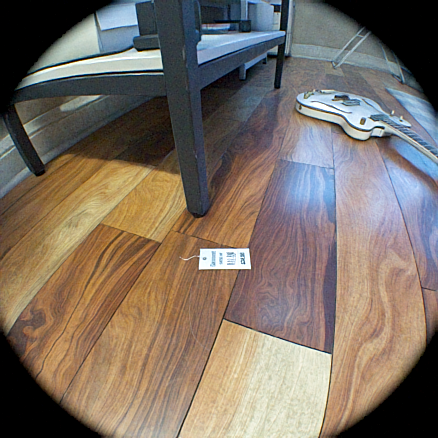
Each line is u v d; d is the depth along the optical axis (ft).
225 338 0.883
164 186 1.630
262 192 1.548
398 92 3.841
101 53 1.022
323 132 2.250
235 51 1.258
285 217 1.366
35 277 1.091
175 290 1.041
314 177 1.663
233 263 1.136
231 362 0.817
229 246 1.220
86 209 1.475
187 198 1.273
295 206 1.436
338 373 0.762
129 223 1.366
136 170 1.801
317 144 2.051
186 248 1.216
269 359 0.819
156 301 1.003
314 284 1.040
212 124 2.433
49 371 0.764
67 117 2.125
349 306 0.951
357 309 0.938
